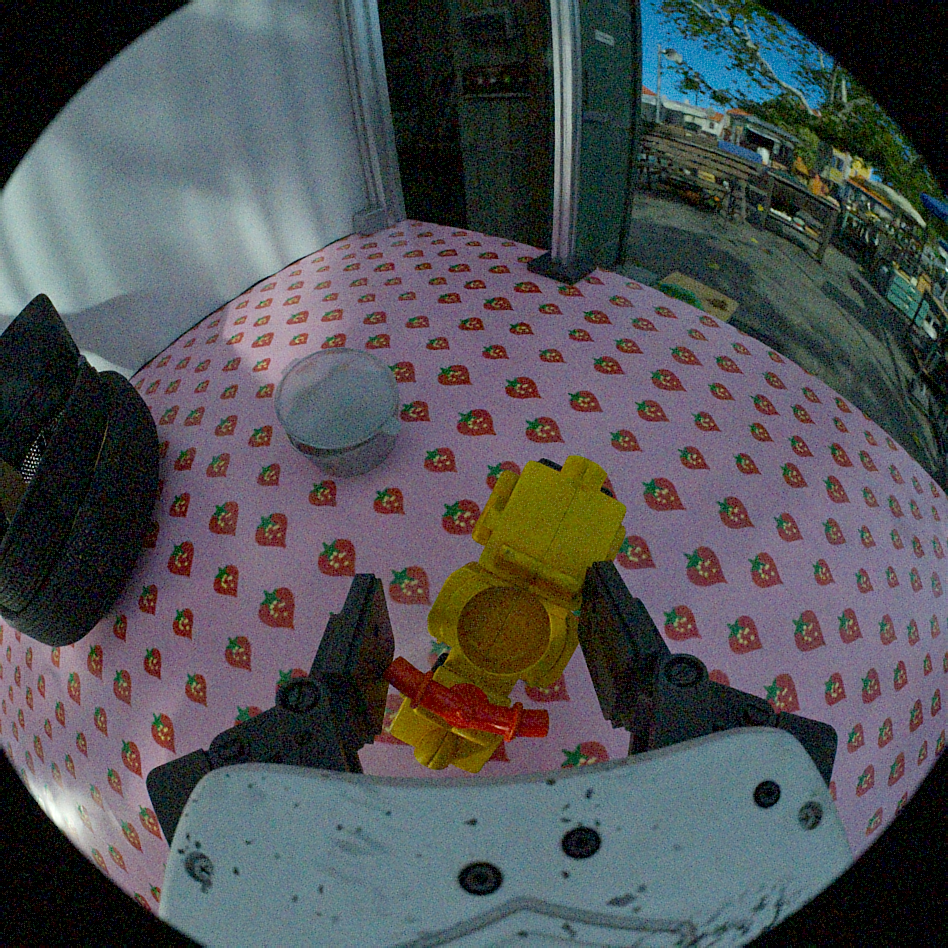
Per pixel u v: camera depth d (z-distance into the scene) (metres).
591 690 0.167
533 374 0.298
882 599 0.156
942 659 0.100
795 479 0.225
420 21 1.397
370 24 0.249
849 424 0.253
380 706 0.090
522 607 0.136
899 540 0.178
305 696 0.069
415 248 0.467
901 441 1.296
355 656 0.078
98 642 0.175
